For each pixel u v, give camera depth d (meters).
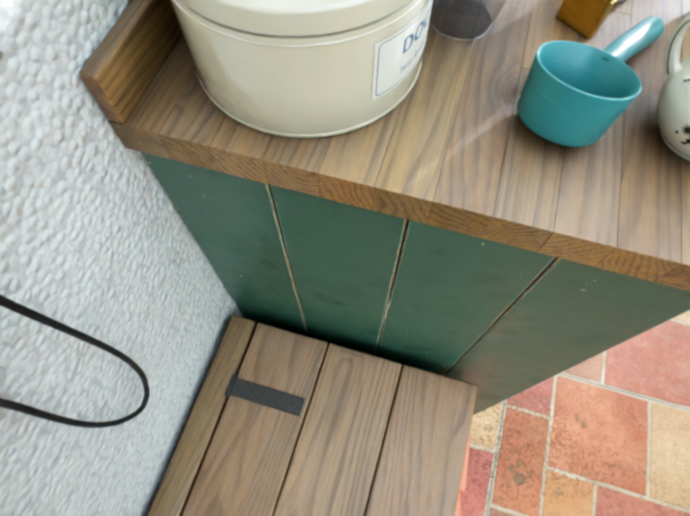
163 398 0.626
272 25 0.276
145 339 0.537
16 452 0.380
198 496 0.652
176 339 0.617
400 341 0.711
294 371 0.727
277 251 0.536
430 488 0.657
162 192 0.490
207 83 0.362
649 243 0.331
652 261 0.332
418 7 0.311
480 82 0.396
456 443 0.683
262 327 0.757
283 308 0.735
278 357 0.736
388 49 0.316
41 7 0.296
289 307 0.720
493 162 0.361
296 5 0.269
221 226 0.519
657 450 1.103
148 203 0.470
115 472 0.550
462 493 1.064
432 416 0.699
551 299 0.447
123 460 0.562
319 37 0.285
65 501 0.466
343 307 0.646
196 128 0.374
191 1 0.286
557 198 0.347
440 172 0.357
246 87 0.330
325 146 0.366
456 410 0.702
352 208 0.403
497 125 0.376
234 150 0.365
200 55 0.333
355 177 0.354
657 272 0.342
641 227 0.337
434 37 0.419
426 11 0.329
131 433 0.563
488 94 0.390
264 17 0.272
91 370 0.450
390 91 0.357
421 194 0.348
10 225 0.316
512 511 1.049
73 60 0.331
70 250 0.379
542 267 0.399
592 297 0.420
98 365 0.459
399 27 0.308
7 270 0.324
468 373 0.762
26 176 0.318
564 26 0.425
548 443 1.110
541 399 1.151
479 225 0.355
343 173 0.356
